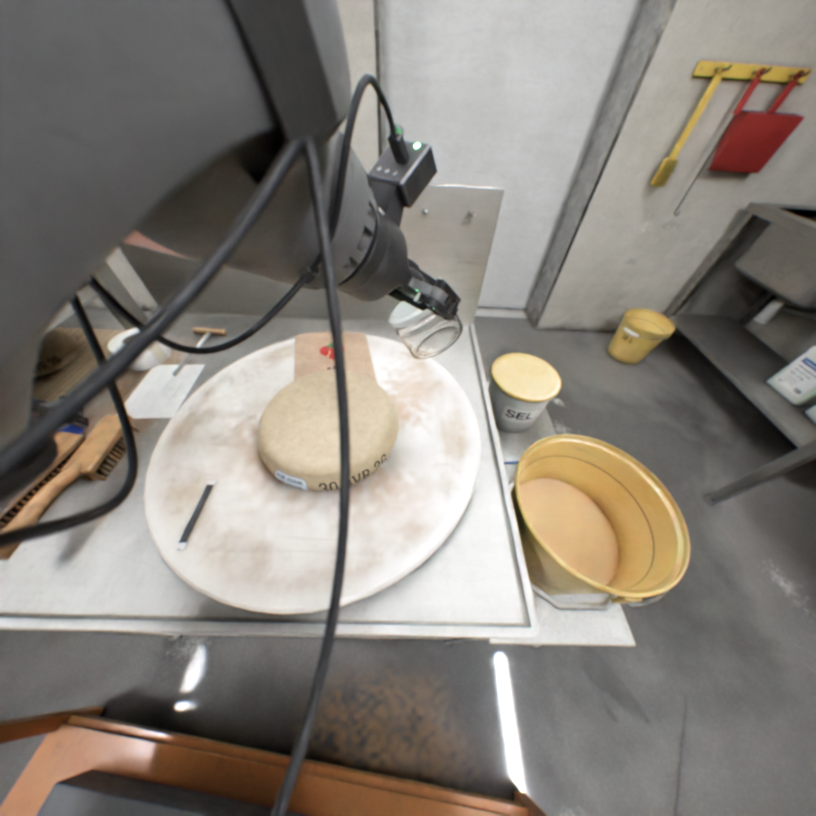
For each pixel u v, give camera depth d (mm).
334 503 491
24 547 468
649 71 1274
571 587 526
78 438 553
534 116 1574
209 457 537
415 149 234
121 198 63
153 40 58
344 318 920
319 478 457
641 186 1585
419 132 1629
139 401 673
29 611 416
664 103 1347
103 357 160
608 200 1635
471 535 512
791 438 1398
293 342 768
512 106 1546
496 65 1440
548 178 1776
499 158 1708
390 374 705
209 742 743
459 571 474
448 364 810
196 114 68
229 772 704
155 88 60
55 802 605
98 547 473
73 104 52
